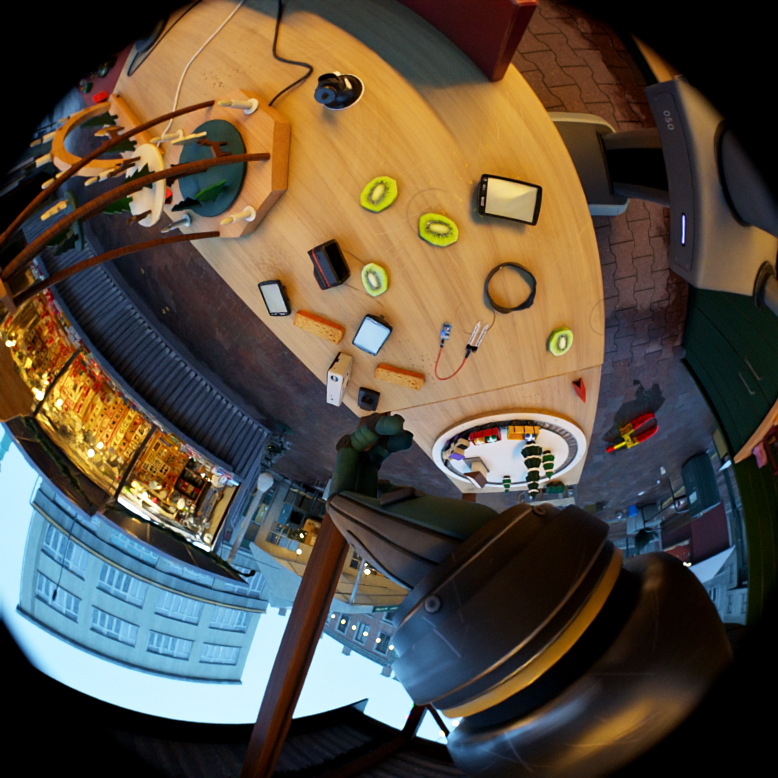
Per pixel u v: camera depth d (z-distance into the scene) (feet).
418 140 0.518
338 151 0.596
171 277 4.522
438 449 2.794
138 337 6.123
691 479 3.586
